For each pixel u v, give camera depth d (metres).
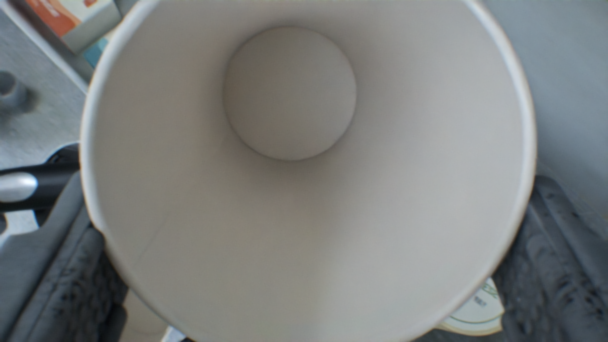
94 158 0.095
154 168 0.128
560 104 0.449
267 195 0.186
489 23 0.091
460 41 0.106
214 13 0.125
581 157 0.481
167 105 0.137
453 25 0.103
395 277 0.128
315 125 0.221
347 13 0.150
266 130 0.220
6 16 0.527
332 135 0.222
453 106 0.127
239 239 0.149
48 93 0.510
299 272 0.142
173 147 0.144
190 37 0.127
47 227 0.094
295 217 0.174
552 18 0.387
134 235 0.108
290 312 0.124
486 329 0.407
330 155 0.217
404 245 0.135
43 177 0.314
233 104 0.216
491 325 0.408
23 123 0.501
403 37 0.135
